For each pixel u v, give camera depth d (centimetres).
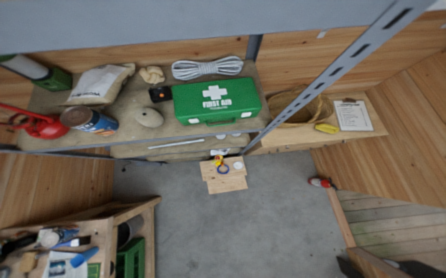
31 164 103.6
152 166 180.9
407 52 68.5
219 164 134.2
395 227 157.4
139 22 11.7
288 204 165.6
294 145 111.1
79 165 138.3
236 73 57.9
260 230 157.6
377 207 164.0
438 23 54.2
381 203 165.3
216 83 47.4
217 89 46.6
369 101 101.6
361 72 81.5
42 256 77.4
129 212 111.0
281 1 11.2
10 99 73.9
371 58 70.2
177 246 153.5
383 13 13.0
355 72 81.4
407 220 159.5
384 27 14.3
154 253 151.7
